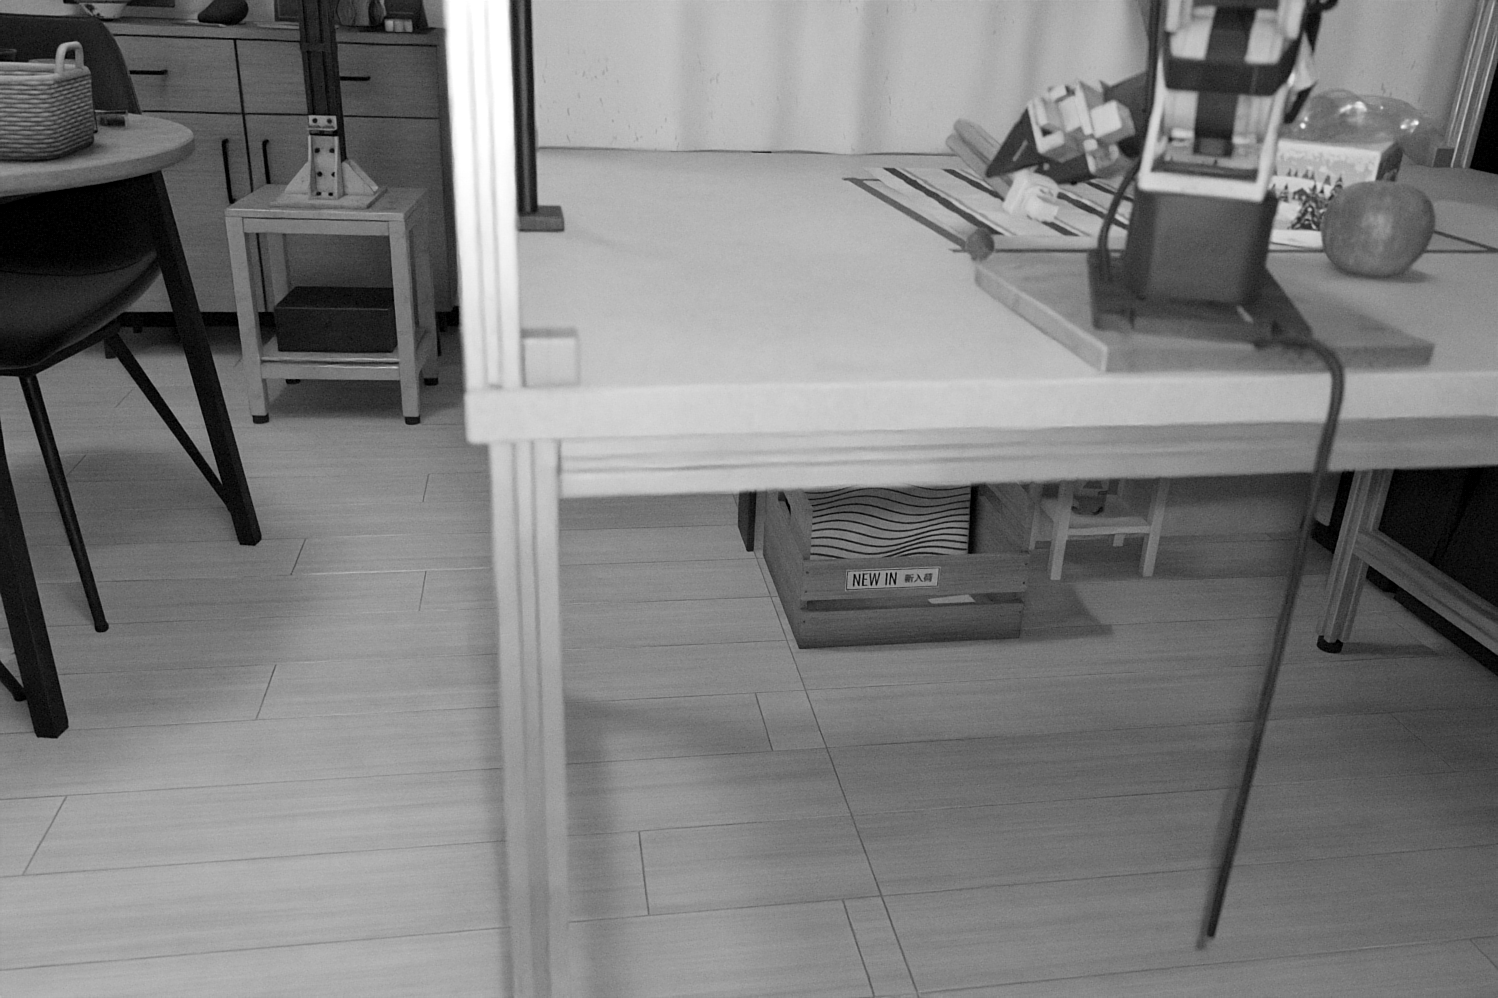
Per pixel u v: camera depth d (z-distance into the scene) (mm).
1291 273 1019
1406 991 1322
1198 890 1456
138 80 2845
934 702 1809
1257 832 1561
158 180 1897
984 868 1475
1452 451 801
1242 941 1381
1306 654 1988
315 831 1485
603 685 1813
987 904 1418
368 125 2966
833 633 1933
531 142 1036
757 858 1475
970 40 1561
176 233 1945
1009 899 1427
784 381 692
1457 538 2103
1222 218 783
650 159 1461
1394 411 768
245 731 1668
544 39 1477
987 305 874
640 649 1913
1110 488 2332
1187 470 769
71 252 2072
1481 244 1177
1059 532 2159
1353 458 789
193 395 2901
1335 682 1911
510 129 605
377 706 1737
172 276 1955
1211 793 1633
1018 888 1445
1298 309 835
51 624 1906
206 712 1706
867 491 2097
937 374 717
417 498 2407
